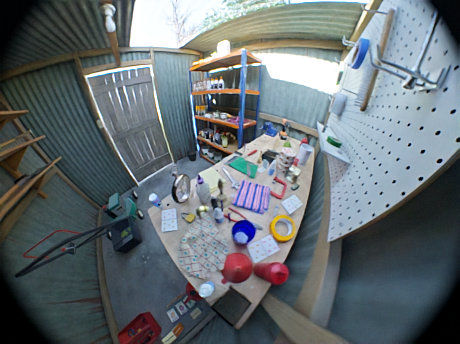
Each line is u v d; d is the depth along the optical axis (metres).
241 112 1.057
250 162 0.693
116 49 0.329
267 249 0.302
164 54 0.942
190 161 2.178
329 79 0.590
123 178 1.287
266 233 0.361
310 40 0.455
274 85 1.027
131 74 0.789
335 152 0.213
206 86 1.198
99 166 0.884
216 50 1.149
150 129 1.445
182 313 0.355
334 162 0.287
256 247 0.313
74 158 0.546
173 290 0.509
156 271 0.616
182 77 1.397
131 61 0.657
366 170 0.107
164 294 0.457
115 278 0.396
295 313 0.067
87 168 0.730
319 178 0.655
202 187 0.411
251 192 0.515
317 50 0.498
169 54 0.996
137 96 1.023
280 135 1.088
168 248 0.289
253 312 0.206
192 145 2.357
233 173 0.648
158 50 0.822
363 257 0.073
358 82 0.161
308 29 0.366
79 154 0.594
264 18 0.395
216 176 0.599
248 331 0.121
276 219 0.381
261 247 0.311
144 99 1.132
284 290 0.210
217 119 1.406
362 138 0.139
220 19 1.539
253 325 0.133
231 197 0.510
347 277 0.078
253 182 0.590
